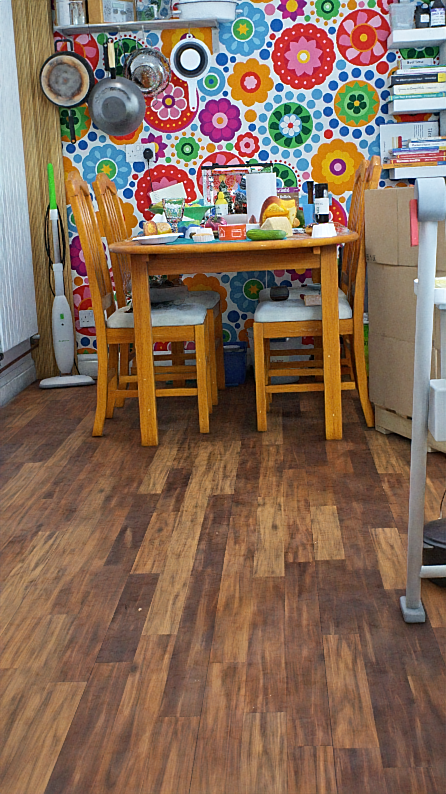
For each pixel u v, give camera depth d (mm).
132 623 2395
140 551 2875
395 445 3900
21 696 2072
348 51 5384
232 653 2215
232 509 3213
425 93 5143
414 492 2174
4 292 4879
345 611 2405
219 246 3589
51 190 5306
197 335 4166
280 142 5481
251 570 2691
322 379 5242
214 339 4727
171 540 2953
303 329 4146
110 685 2098
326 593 2516
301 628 2324
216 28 5356
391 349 3922
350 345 4514
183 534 3000
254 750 1831
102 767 1801
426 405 2063
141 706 2006
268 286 5617
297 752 1818
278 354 5109
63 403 5009
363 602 2451
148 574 2698
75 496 3436
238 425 4358
